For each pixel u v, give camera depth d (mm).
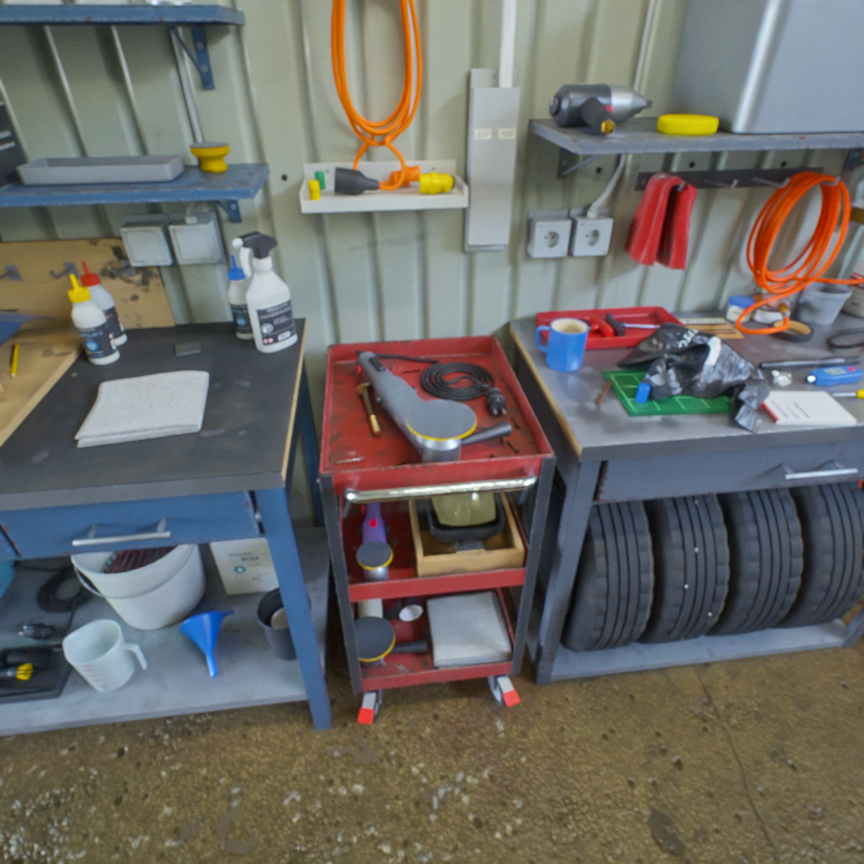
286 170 1152
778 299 1409
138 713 1269
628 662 1519
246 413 994
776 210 1269
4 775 1324
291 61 1045
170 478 846
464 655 1378
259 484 875
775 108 911
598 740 1384
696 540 1239
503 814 1252
